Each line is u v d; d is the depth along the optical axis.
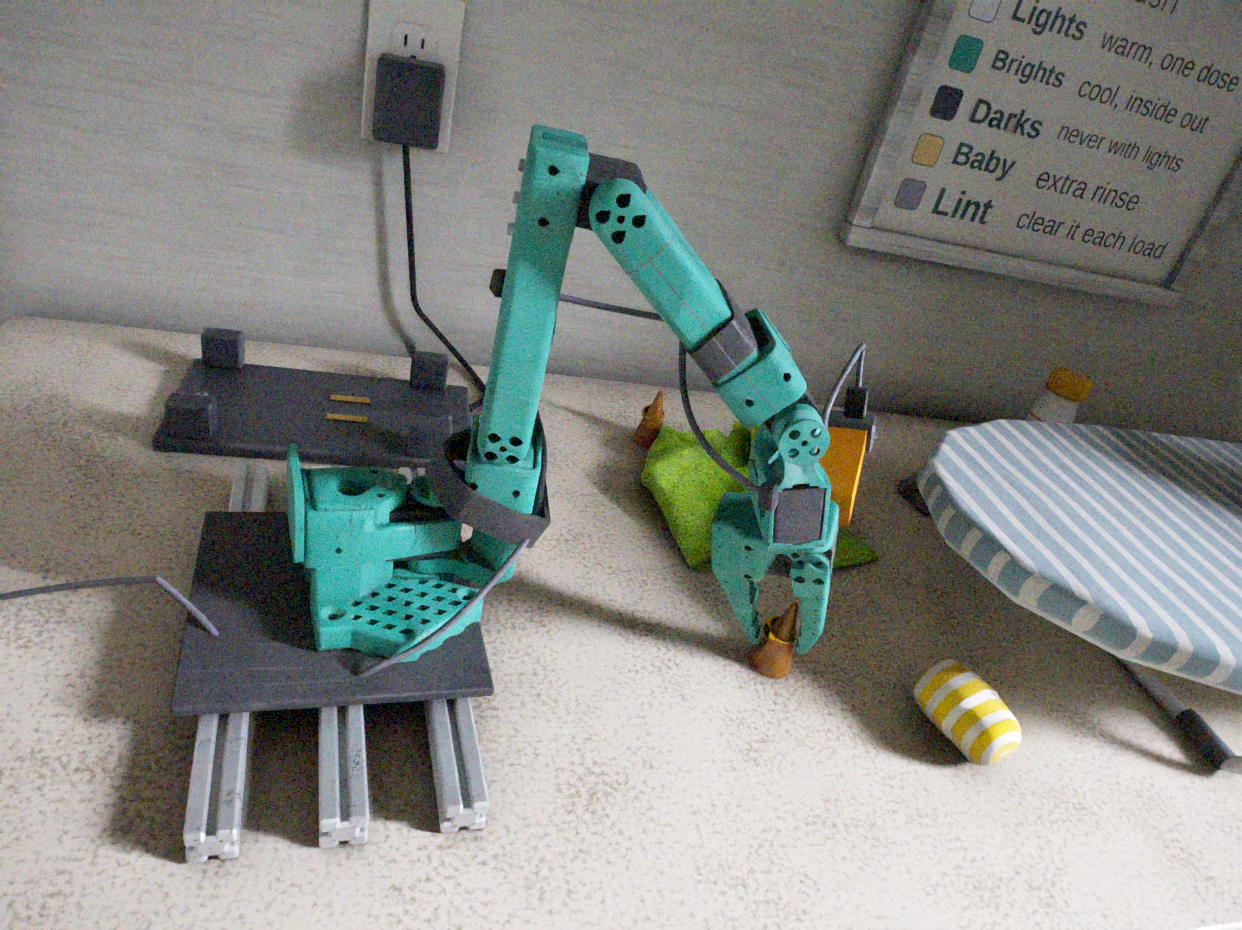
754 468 0.421
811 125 0.707
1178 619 0.442
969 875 0.405
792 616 0.481
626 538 0.583
